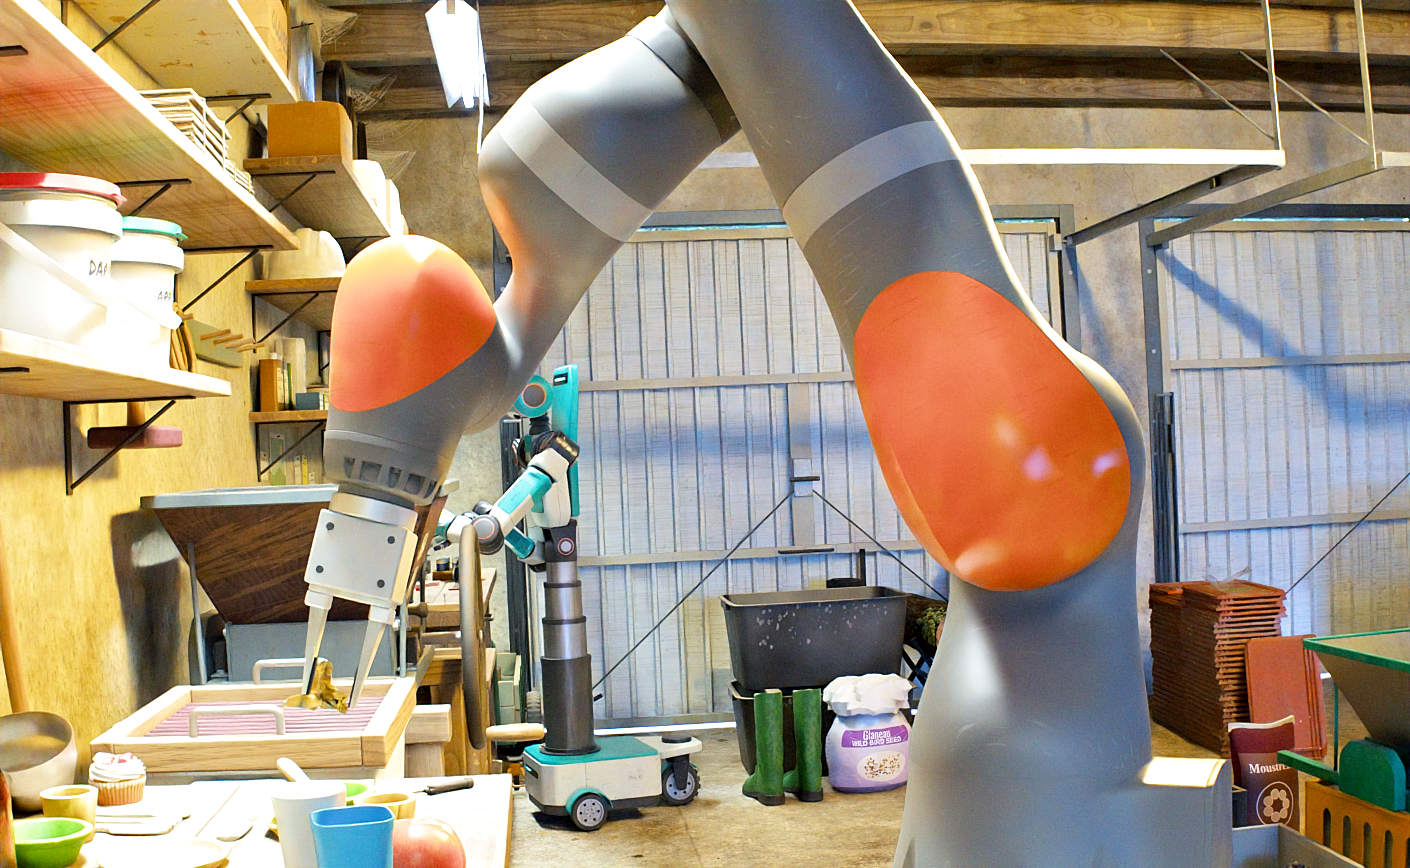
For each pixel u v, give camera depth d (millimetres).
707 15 1054
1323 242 6759
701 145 1175
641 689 6443
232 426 3479
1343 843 3420
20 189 1536
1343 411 6757
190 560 2465
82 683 2209
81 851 1437
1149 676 6582
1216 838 974
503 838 1479
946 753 1012
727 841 4516
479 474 6326
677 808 4972
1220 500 6693
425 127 6323
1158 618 5987
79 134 1859
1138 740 1007
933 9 5363
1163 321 6624
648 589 6451
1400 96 6456
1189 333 6689
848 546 6480
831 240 1059
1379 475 6771
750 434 6477
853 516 6513
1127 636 1047
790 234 6475
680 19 1090
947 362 969
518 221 1149
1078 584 1054
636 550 6449
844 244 1050
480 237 6339
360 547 1178
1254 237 6719
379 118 6306
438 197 6325
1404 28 5542
